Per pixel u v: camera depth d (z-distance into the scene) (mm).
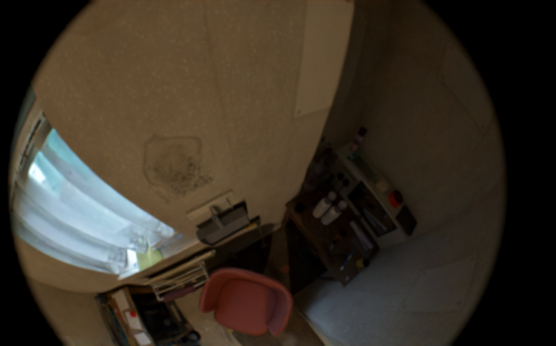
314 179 859
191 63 202
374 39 281
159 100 223
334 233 1031
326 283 1181
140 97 194
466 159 196
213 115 321
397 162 603
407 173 564
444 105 223
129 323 590
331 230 1043
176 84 219
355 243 978
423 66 218
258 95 338
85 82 94
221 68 240
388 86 445
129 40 101
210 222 737
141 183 337
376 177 718
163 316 1228
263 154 544
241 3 135
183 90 237
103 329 416
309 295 1159
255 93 329
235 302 1038
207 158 415
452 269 156
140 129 240
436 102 257
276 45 242
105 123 177
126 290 742
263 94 342
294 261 1609
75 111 110
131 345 467
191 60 197
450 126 236
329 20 206
